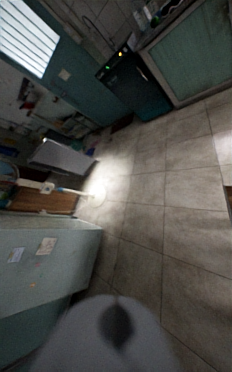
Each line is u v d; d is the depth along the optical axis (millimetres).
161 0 1004
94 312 83
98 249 1192
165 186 1073
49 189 1137
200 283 651
